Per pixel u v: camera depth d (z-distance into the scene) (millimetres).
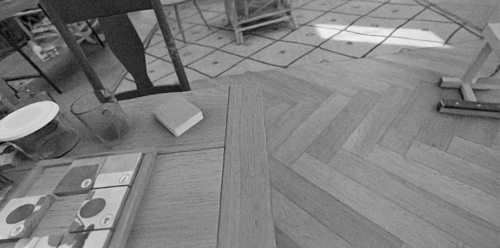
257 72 1920
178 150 395
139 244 290
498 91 1380
